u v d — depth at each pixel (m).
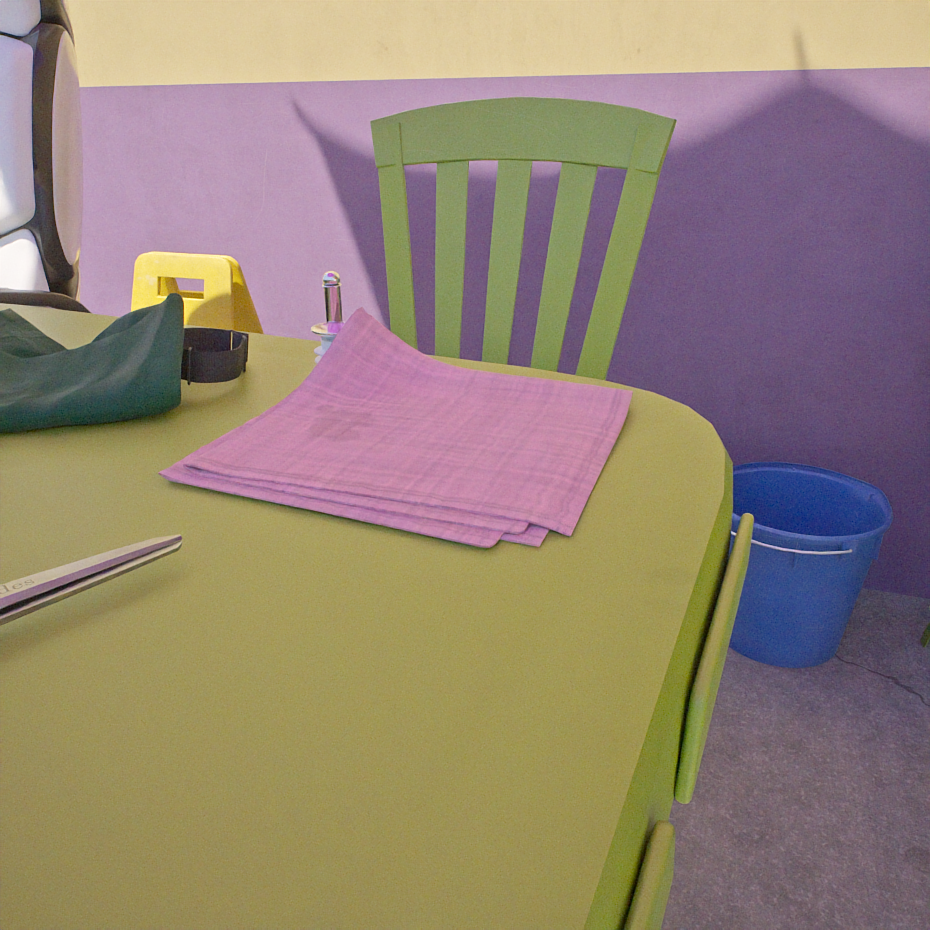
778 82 1.267
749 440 1.497
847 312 1.358
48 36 0.902
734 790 1.081
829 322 1.374
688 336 1.463
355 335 0.416
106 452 0.355
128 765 0.185
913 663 1.323
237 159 1.635
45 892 0.155
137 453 0.354
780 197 1.327
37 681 0.213
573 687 0.209
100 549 0.277
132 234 1.792
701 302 1.433
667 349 1.485
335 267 1.652
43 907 0.152
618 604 0.243
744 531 0.313
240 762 0.186
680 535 0.282
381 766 0.184
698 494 0.312
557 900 0.153
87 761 0.186
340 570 0.263
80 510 0.304
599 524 0.293
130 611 0.242
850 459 1.448
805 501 1.426
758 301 1.400
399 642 0.227
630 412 0.397
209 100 1.607
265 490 0.313
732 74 1.284
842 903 0.927
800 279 1.364
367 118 1.512
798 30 1.233
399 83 1.467
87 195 1.794
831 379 1.407
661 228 1.408
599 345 0.990
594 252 1.463
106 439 0.370
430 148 1.042
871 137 1.253
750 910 0.920
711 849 0.995
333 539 0.282
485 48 1.395
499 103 1.006
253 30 1.523
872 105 1.237
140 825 0.169
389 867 0.161
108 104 1.689
